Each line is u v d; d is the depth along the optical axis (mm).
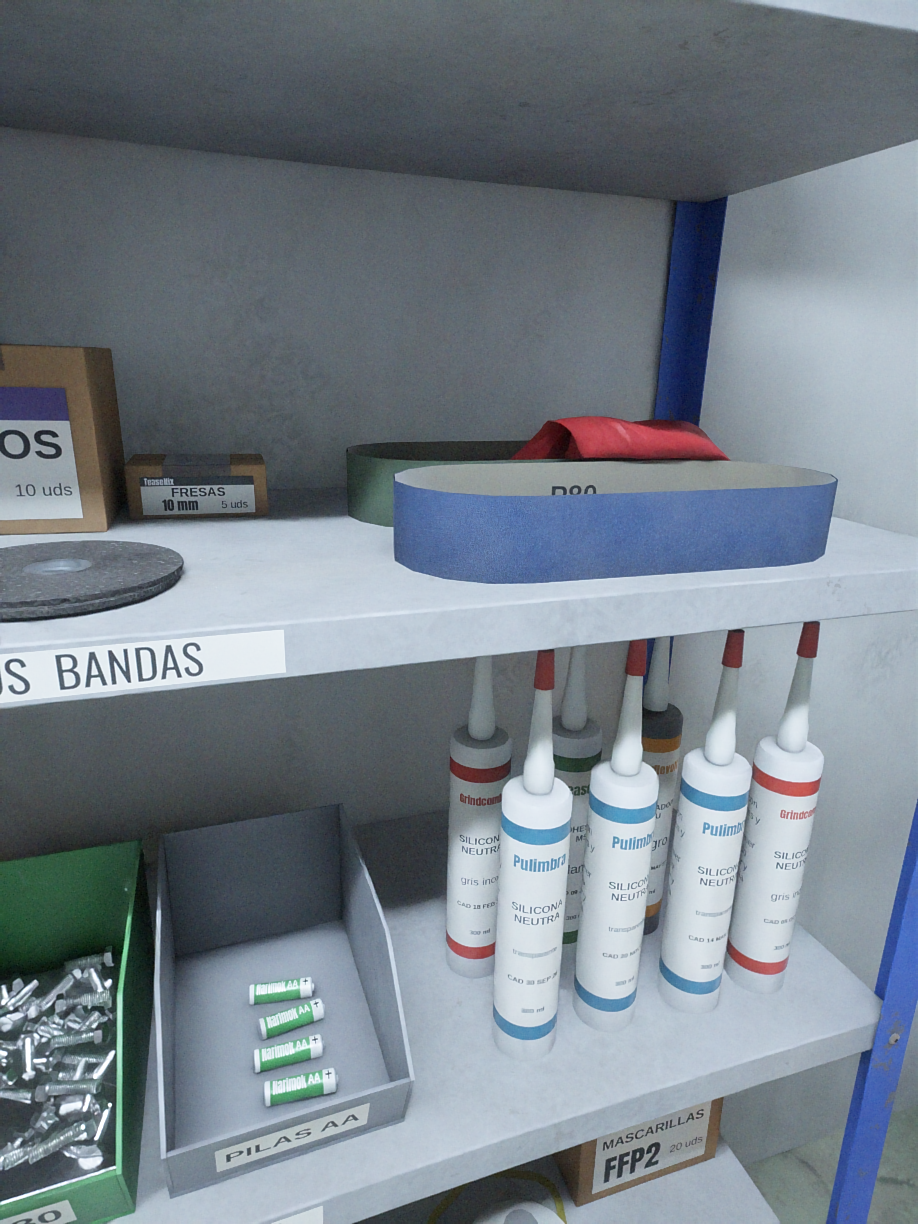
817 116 505
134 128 569
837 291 874
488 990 645
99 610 375
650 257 789
